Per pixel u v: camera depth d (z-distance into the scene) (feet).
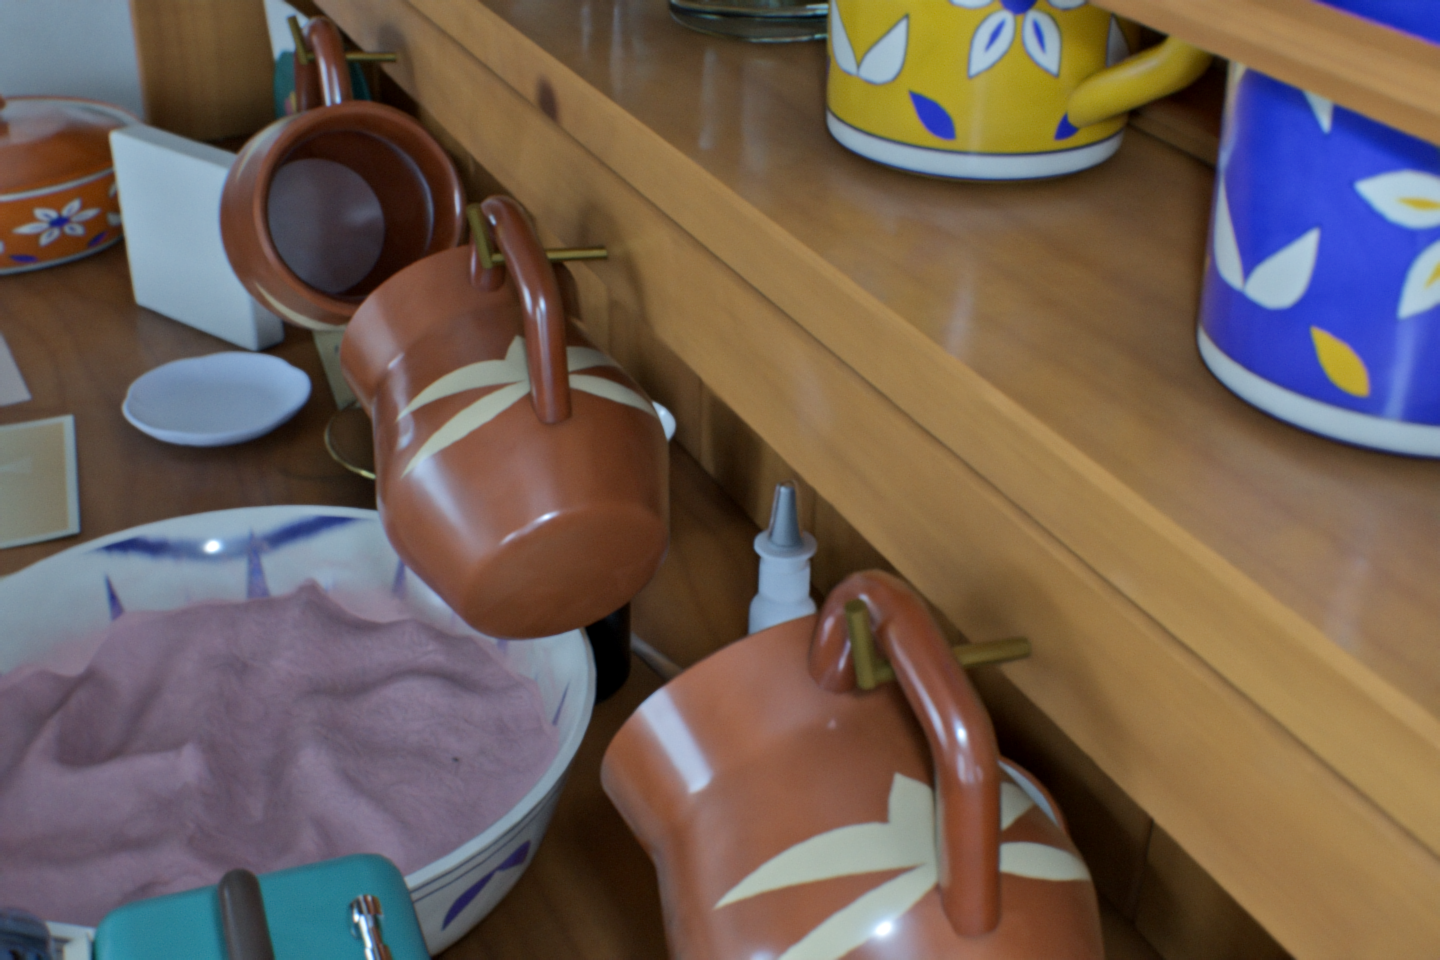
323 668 2.384
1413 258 0.965
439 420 1.627
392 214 2.462
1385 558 0.942
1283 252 1.017
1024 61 1.366
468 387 1.635
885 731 1.150
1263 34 0.914
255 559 2.462
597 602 1.730
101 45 4.788
